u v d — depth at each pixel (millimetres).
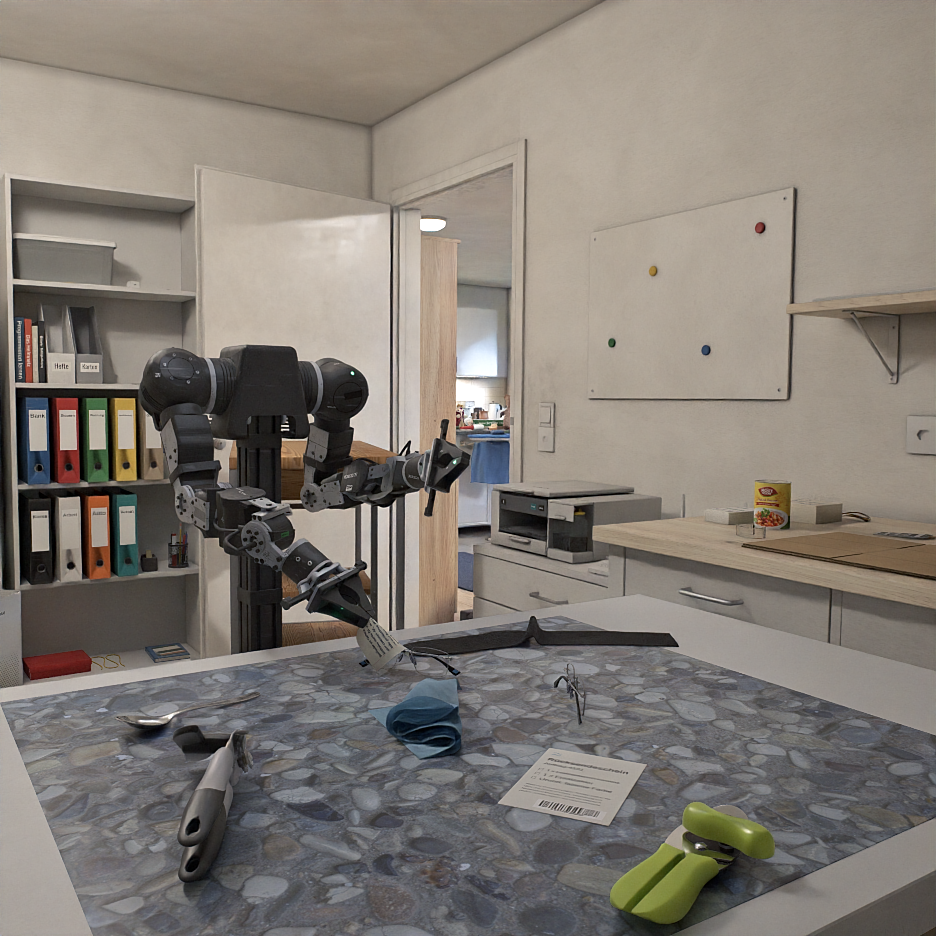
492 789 863
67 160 3608
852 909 662
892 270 2131
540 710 1085
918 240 2075
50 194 3490
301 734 1001
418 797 844
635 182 2841
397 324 4187
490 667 1259
